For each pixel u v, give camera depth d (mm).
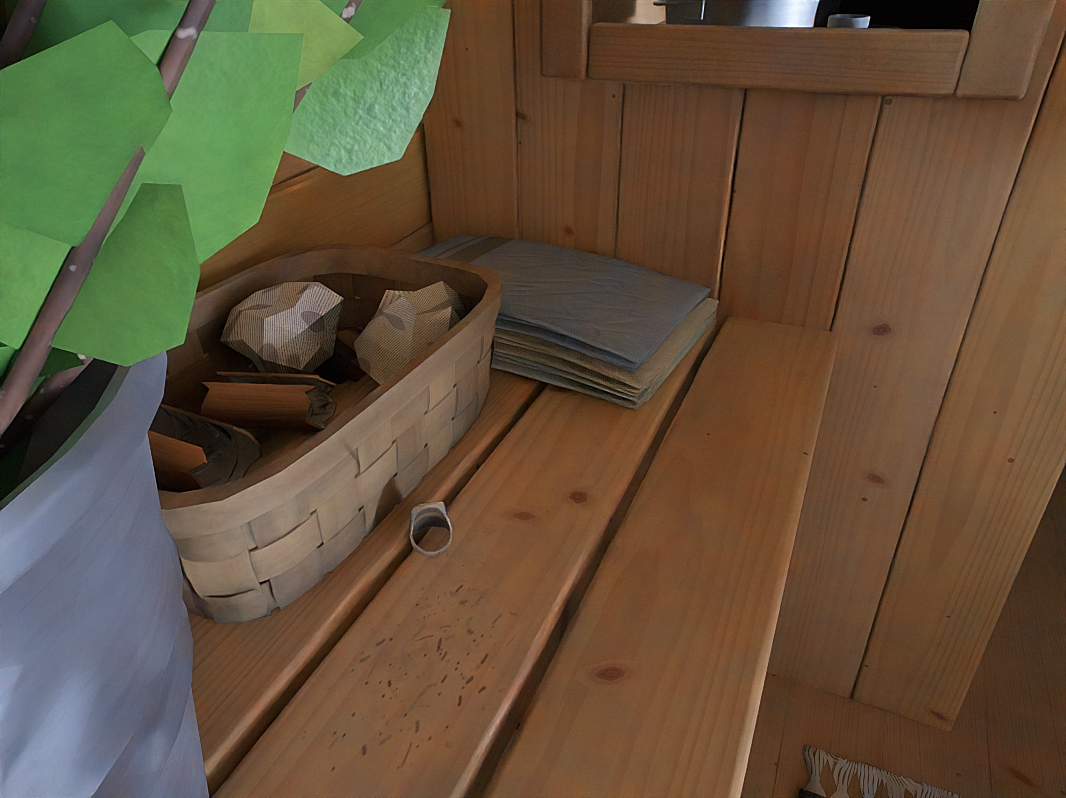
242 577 346
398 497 436
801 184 612
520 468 469
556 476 461
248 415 429
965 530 701
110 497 161
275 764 308
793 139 599
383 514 425
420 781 300
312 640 360
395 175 705
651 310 563
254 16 125
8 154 80
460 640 358
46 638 146
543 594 381
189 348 483
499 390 547
